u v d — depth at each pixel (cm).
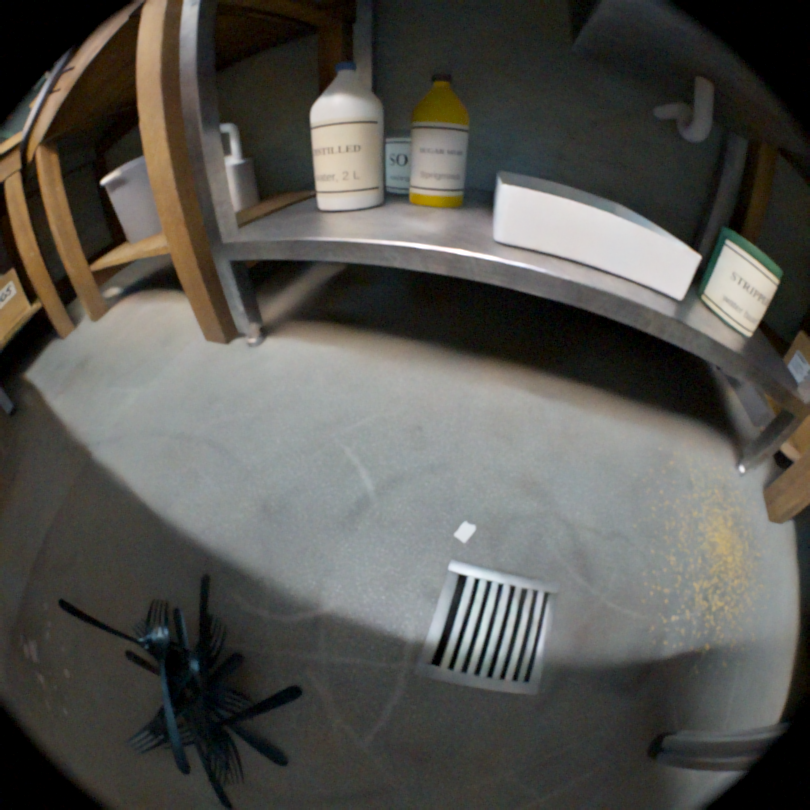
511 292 63.0
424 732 16.3
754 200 22.7
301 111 54.6
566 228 25.1
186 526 28.0
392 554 27.8
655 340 55.3
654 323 23.7
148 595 21.9
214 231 31.8
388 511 30.8
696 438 36.6
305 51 36.9
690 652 16.3
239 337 51.1
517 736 15.2
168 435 36.2
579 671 18.8
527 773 11.9
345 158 32.0
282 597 24.4
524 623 22.9
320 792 10.9
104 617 18.3
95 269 55.1
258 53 35.7
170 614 21.1
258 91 48.2
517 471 33.9
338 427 37.8
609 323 57.7
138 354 49.8
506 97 41.7
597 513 29.9
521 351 48.5
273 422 38.2
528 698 17.8
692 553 24.6
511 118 46.0
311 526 29.4
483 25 25.0
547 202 23.7
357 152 31.6
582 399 41.6
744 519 25.6
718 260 22.6
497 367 45.6
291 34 28.1
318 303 58.1
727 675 11.4
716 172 27.5
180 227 31.3
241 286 39.9
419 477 33.4
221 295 43.9
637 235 22.2
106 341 55.3
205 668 16.4
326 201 37.9
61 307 55.8
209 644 18.3
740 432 37.2
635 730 12.1
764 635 11.8
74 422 37.1
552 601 24.0
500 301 59.7
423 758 14.4
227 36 18.9
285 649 21.1
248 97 49.8
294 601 24.2
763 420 35.8
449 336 50.6
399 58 38.3
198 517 28.9
